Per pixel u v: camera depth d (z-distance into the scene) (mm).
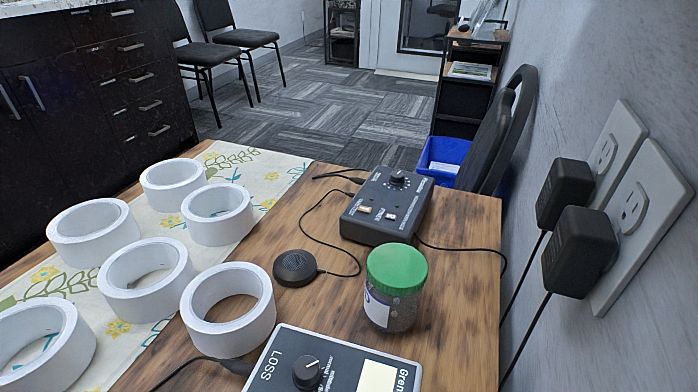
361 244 532
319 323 421
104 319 420
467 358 388
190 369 374
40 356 331
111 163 1733
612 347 232
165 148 2031
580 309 292
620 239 242
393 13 3362
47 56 1378
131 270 456
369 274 379
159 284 402
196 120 2647
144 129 1870
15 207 1387
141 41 1743
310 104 2940
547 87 623
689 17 231
